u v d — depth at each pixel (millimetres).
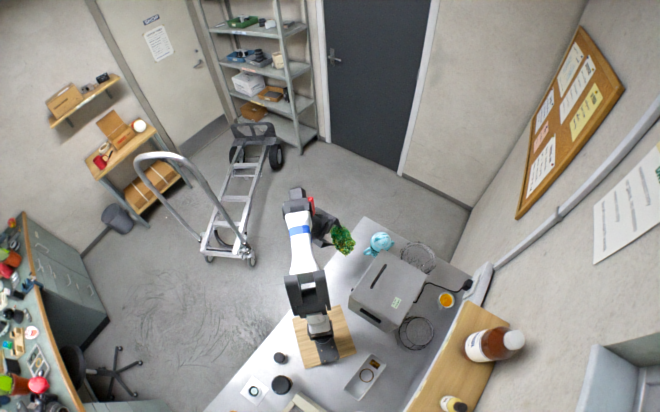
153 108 2128
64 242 1845
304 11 1679
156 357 1545
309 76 2189
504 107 1318
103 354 1528
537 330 368
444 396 408
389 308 718
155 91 2057
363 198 2279
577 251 364
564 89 732
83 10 1180
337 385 767
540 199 671
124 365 1491
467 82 1374
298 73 1979
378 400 724
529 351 353
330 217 831
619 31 366
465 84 1392
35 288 1003
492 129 1475
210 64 2379
